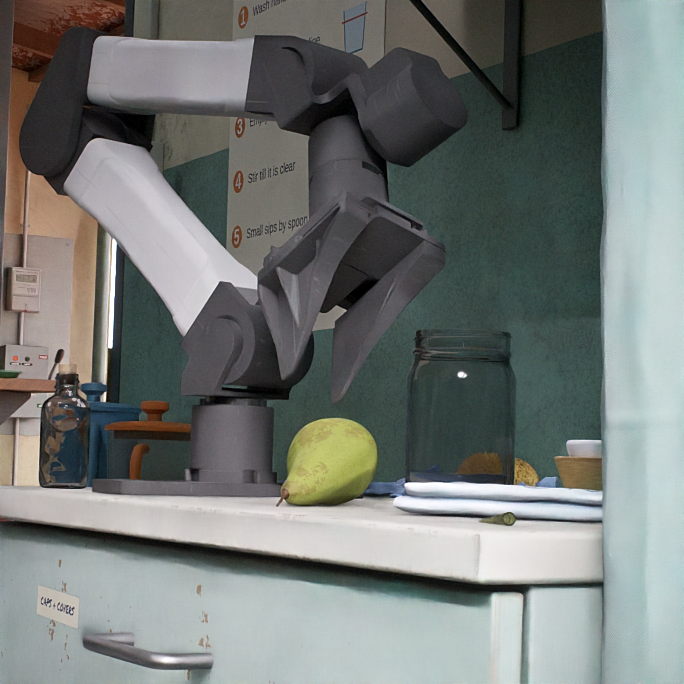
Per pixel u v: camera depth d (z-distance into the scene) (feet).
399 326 5.721
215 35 7.098
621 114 2.606
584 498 3.065
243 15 6.873
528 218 5.128
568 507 3.087
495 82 5.319
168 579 3.655
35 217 25.999
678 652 2.492
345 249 3.778
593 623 2.713
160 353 7.389
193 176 7.204
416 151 3.978
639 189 2.564
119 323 7.794
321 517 3.022
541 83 5.111
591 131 4.889
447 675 2.725
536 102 5.127
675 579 2.494
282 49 4.113
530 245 5.111
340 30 6.180
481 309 5.312
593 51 4.903
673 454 2.506
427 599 2.788
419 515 3.222
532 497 3.097
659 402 2.516
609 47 2.642
